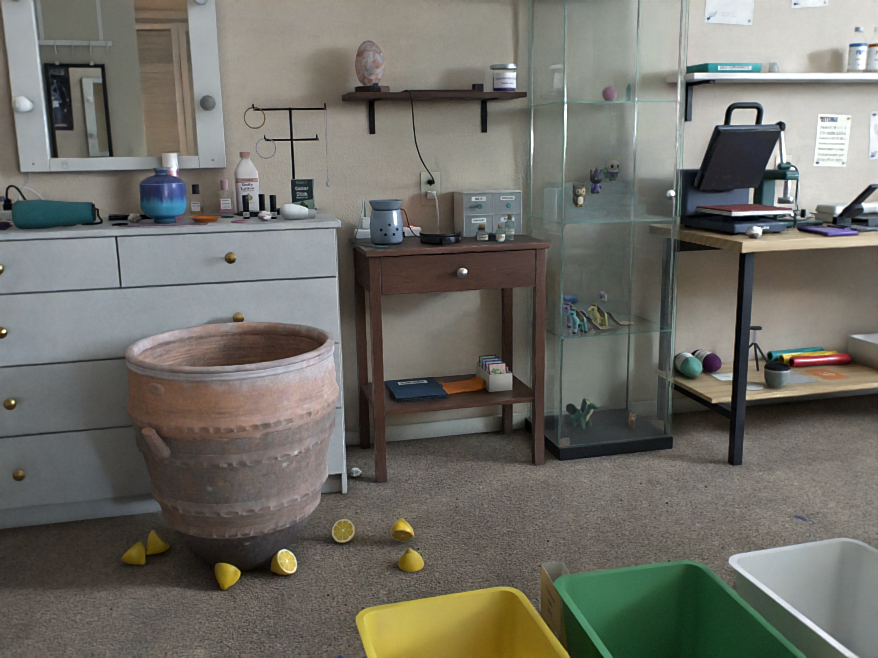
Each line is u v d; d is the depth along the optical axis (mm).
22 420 2415
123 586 2159
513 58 3014
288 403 2020
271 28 2802
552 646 1466
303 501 2158
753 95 3264
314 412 2080
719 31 3179
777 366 3071
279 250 2493
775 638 1479
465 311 3158
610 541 2356
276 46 2817
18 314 2357
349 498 2672
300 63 2846
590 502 2612
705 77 2988
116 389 2460
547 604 1874
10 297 2343
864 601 1794
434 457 3009
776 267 3438
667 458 2961
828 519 2468
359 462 2973
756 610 1688
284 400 2012
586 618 1707
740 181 3008
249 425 1973
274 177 2898
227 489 2028
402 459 2995
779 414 3411
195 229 2419
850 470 2827
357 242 2838
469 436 3217
